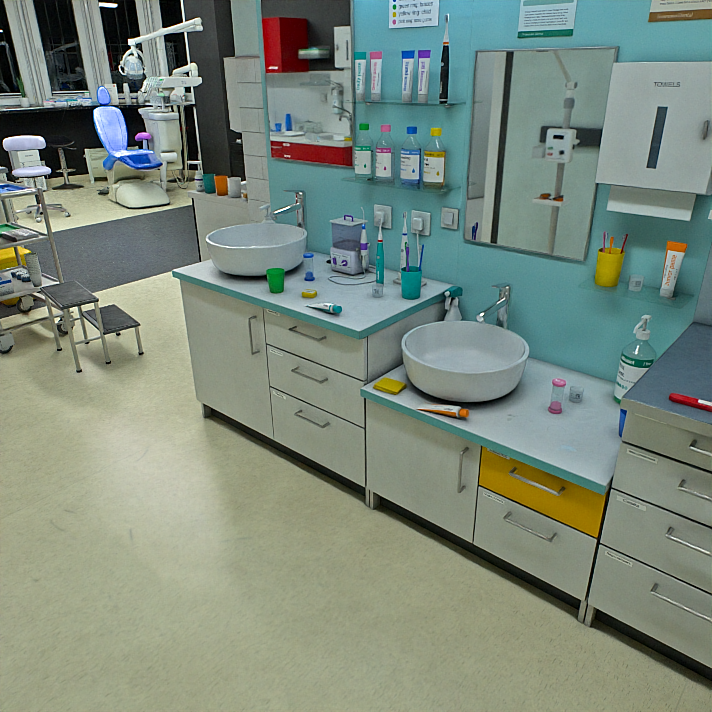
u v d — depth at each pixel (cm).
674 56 157.9
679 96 149.4
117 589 189.8
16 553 204.4
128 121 868.3
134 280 465.8
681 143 152.5
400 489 205.3
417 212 225.8
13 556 203.2
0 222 421.7
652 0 156.8
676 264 168.2
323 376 211.9
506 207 201.4
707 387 141.1
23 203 739.3
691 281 173.3
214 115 804.5
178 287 449.7
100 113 757.6
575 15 169.9
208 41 765.0
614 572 160.4
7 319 396.3
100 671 164.0
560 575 172.6
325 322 197.7
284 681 160.7
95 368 329.9
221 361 251.9
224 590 188.9
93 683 160.8
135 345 356.6
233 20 255.9
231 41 769.3
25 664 166.2
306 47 233.2
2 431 273.5
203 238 328.0
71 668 165.0
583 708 152.9
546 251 197.4
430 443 188.8
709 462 134.5
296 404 227.7
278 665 165.0
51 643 172.2
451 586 189.2
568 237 191.1
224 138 806.9
